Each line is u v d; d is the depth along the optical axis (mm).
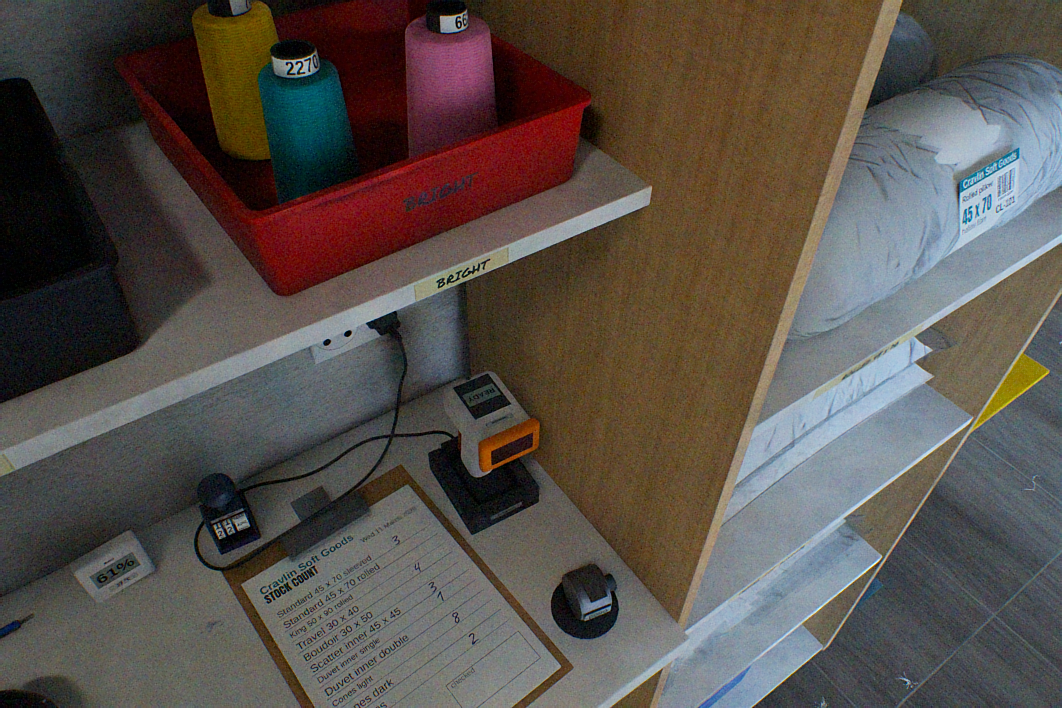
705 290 555
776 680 1575
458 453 922
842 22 383
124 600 814
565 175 547
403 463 947
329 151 462
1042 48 836
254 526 850
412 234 491
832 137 415
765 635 1261
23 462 390
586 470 847
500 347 907
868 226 598
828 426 987
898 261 620
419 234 495
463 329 997
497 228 516
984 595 1820
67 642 781
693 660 1230
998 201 685
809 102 418
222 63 504
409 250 497
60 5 536
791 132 436
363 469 939
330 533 863
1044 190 753
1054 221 814
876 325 694
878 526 1347
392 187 456
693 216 533
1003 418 2210
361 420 988
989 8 864
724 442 611
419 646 781
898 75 811
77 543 835
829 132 415
